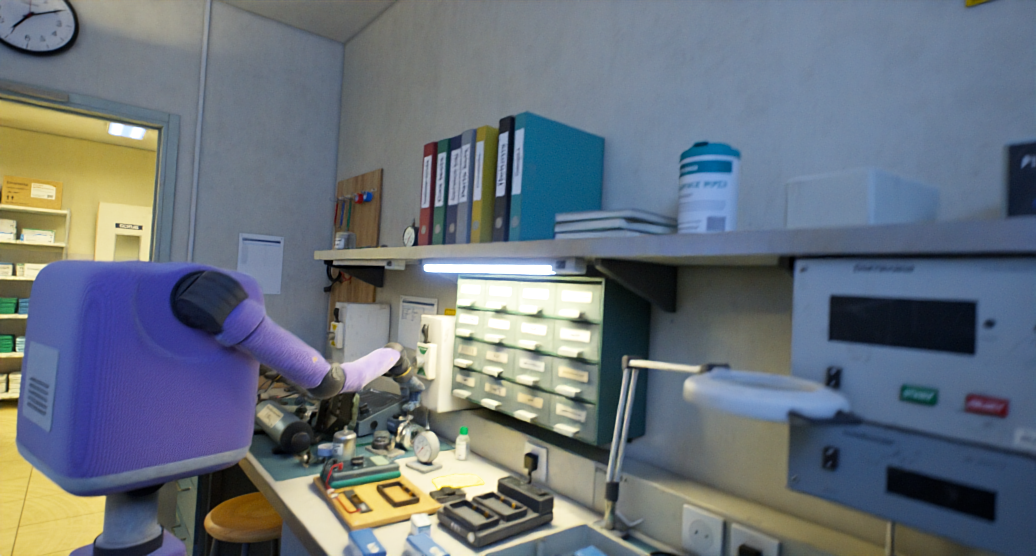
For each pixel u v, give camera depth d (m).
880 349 0.653
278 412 1.568
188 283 1.069
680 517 1.053
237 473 2.105
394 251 1.655
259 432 1.658
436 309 2.008
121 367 0.988
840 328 0.688
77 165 5.526
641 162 1.311
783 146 1.045
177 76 2.440
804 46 1.025
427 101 2.170
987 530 0.568
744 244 0.781
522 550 0.893
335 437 1.457
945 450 0.599
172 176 2.423
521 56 1.707
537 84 1.637
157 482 1.062
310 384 1.207
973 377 0.584
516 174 1.230
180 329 1.079
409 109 2.289
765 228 1.063
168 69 2.418
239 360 1.168
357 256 1.875
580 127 1.482
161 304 1.049
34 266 5.030
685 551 1.041
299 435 1.441
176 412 1.066
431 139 2.126
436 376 1.615
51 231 5.250
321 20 2.678
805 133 1.014
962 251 0.587
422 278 2.115
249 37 2.632
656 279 1.160
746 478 1.062
